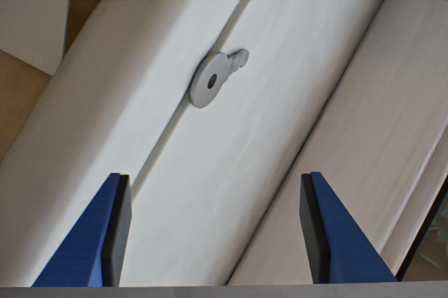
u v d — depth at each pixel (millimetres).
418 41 364
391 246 353
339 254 129
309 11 287
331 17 315
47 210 188
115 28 197
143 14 196
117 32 196
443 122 353
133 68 195
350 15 339
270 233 352
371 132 356
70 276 119
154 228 247
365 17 363
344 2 322
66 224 193
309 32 299
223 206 300
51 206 189
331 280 133
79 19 241
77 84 194
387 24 369
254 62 261
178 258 280
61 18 219
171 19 198
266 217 354
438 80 358
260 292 81
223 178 285
